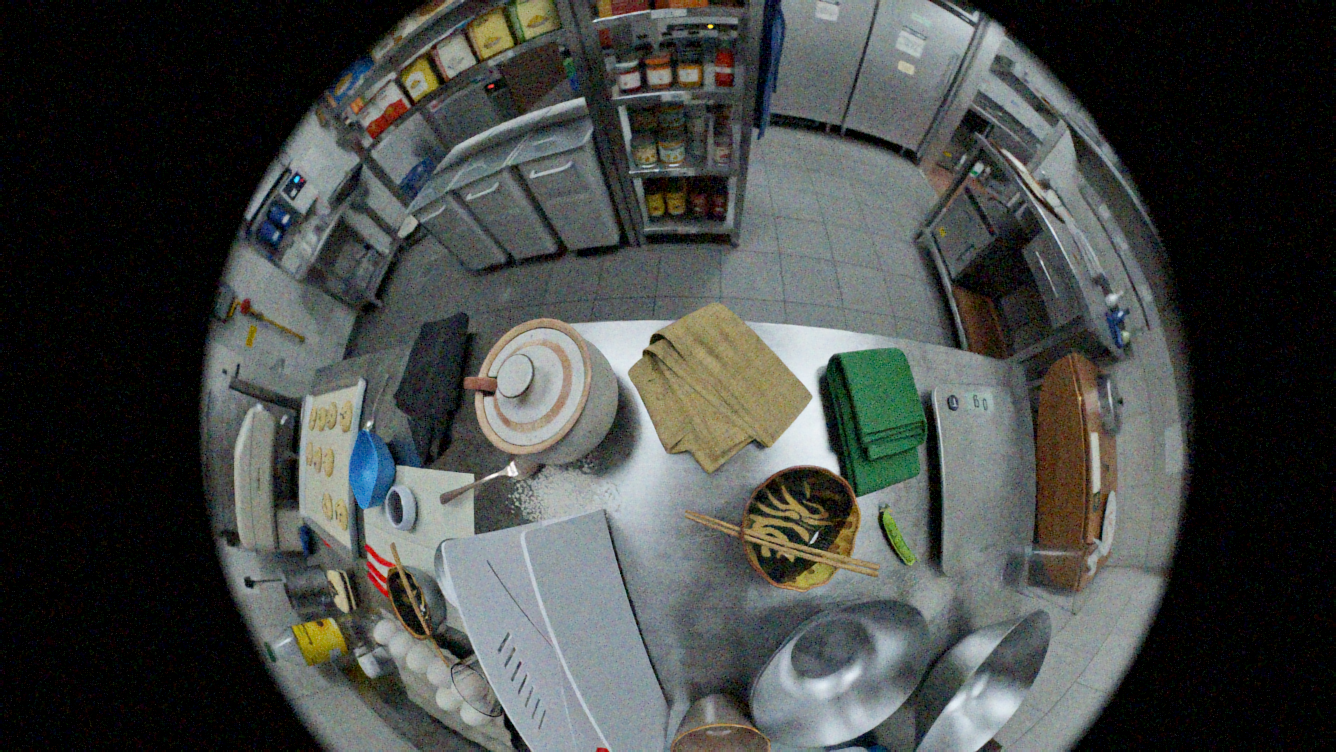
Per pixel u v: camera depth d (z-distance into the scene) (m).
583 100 0.766
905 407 0.242
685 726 0.172
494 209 0.908
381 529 0.264
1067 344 0.669
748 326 0.280
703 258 1.343
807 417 0.279
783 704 0.194
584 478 0.274
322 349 1.038
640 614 0.249
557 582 0.149
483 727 0.193
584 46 0.343
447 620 0.242
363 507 0.228
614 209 1.125
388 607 0.241
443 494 0.255
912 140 1.326
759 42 0.348
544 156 0.708
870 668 0.207
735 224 1.179
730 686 0.230
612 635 0.187
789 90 1.226
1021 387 0.276
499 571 0.177
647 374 0.274
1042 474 0.584
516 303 1.341
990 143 0.476
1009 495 0.234
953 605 0.231
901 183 1.490
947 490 0.242
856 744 0.197
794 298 1.289
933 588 0.238
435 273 1.449
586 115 0.729
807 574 0.222
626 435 0.281
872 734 0.199
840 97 1.175
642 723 0.158
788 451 0.273
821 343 0.292
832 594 0.246
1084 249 0.332
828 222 1.385
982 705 0.146
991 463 0.243
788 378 0.269
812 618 0.207
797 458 0.272
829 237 1.361
